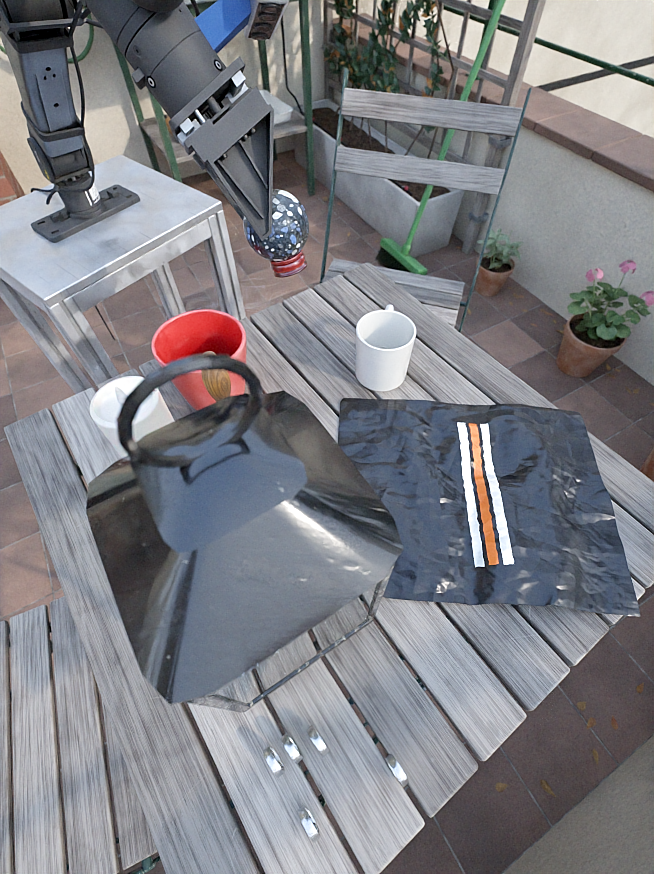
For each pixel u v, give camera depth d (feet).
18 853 1.689
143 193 2.806
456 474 1.656
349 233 6.832
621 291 4.620
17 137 6.382
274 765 1.106
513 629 1.354
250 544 0.691
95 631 1.356
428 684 1.272
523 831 2.866
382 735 1.201
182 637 0.671
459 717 1.224
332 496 0.773
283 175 7.927
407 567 1.442
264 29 1.197
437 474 1.643
